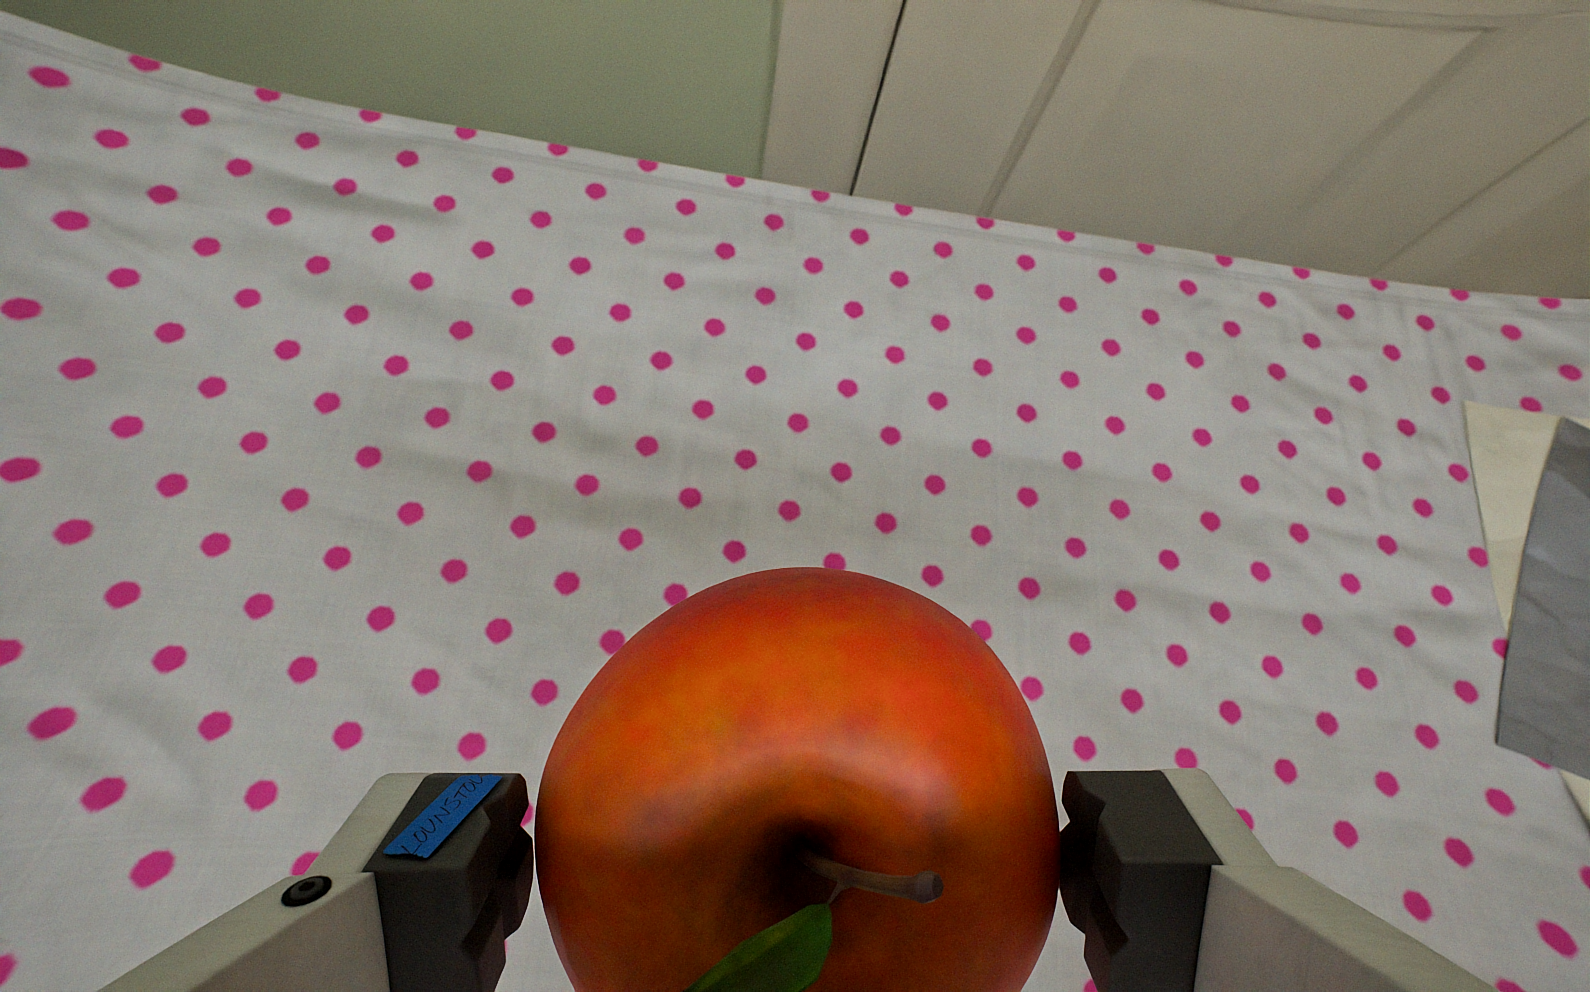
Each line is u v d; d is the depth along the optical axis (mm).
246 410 341
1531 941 341
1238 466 400
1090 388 404
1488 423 426
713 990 72
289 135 390
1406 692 370
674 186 411
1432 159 657
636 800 84
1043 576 365
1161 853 83
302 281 365
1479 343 446
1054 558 369
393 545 331
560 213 396
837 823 88
